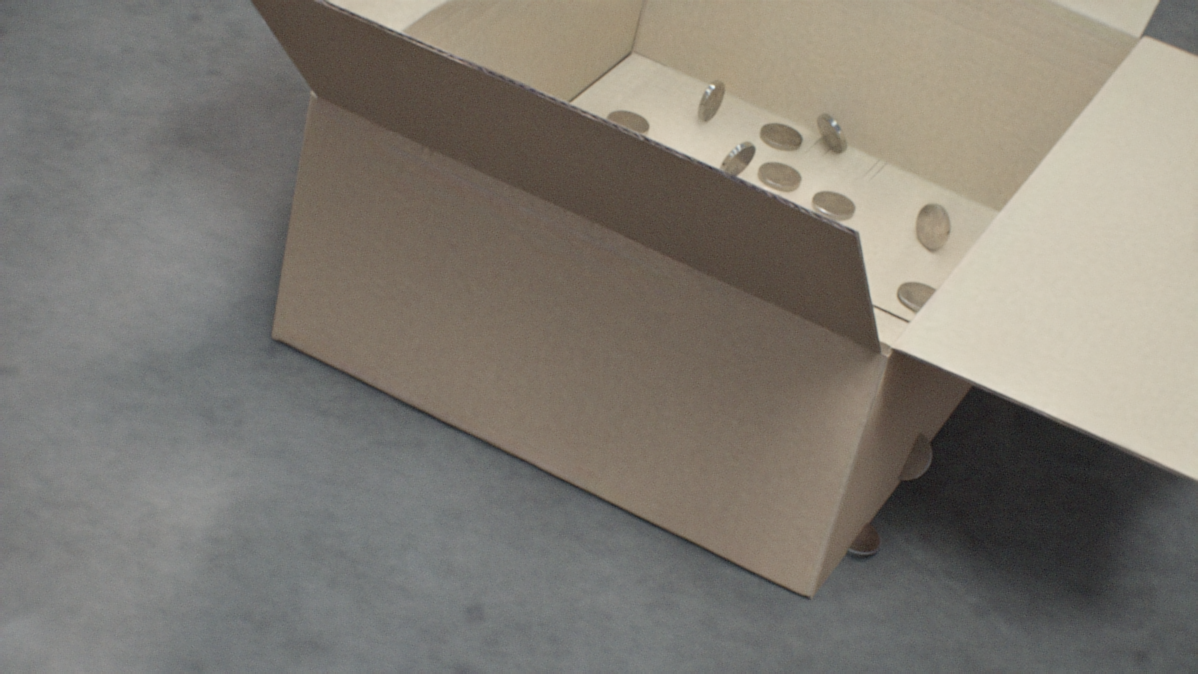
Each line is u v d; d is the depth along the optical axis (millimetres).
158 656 856
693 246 879
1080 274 947
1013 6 1148
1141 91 1078
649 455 949
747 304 901
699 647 915
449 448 978
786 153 1199
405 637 889
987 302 919
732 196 804
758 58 1219
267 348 1005
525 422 969
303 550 914
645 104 1210
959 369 881
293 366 999
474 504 954
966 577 977
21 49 1147
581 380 949
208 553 903
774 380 910
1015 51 1157
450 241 948
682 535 958
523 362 957
